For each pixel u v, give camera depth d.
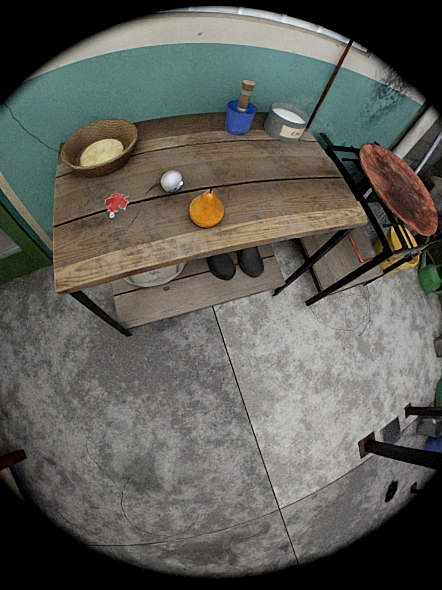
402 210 0.745
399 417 1.243
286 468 1.095
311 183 0.638
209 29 0.376
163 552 0.830
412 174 0.837
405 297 1.518
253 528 0.952
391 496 1.050
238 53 0.474
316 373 1.273
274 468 1.090
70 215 0.514
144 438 1.064
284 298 1.372
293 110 0.657
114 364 1.152
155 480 0.999
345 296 1.434
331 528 0.965
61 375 1.088
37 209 0.808
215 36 0.403
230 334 1.276
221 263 1.147
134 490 0.961
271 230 0.568
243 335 1.283
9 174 0.577
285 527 0.965
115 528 0.850
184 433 1.100
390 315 1.451
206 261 1.200
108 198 0.539
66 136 0.575
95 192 0.540
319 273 1.217
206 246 0.533
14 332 1.098
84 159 0.554
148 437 1.069
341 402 1.240
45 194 0.760
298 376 1.256
